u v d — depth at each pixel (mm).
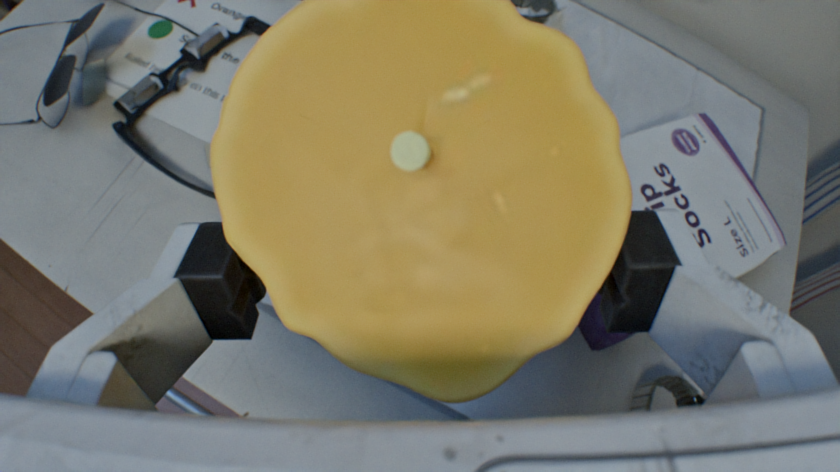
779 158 395
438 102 77
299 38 77
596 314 286
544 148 76
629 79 404
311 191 78
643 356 311
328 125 78
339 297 79
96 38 363
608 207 76
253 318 95
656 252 81
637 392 294
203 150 334
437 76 76
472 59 76
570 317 78
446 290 78
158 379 84
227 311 88
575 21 423
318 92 77
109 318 75
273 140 78
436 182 77
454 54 76
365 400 284
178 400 338
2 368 940
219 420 54
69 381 65
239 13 385
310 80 77
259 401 276
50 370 66
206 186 324
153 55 361
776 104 422
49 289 1025
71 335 72
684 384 283
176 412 966
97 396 63
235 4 389
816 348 61
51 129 327
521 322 78
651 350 313
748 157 389
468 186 77
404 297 79
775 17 397
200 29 375
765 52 431
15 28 337
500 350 79
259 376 282
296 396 280
